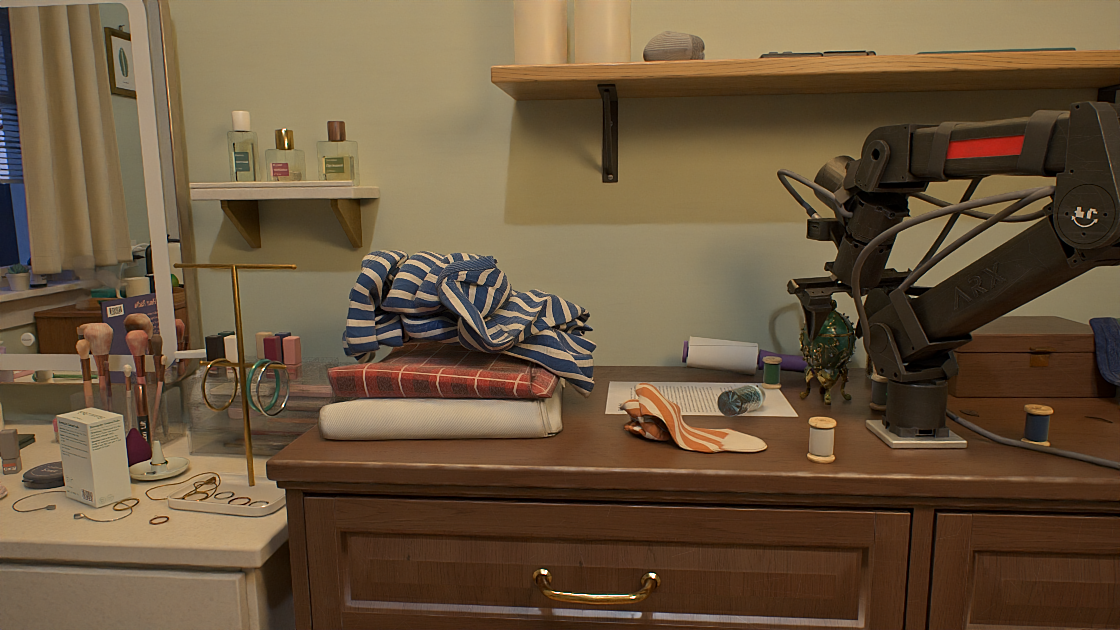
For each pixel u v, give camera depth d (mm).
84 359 1199
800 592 804
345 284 1299
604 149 1218
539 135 1227
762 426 917
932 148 782
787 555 805
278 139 1184
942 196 1185
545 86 1057
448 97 1231
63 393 1382
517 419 878
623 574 820
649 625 825
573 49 1201
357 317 980
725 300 1243
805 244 1217
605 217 1239
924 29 1148
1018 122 693
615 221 1239
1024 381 1022
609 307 1263
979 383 1025
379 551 845
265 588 915
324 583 854
